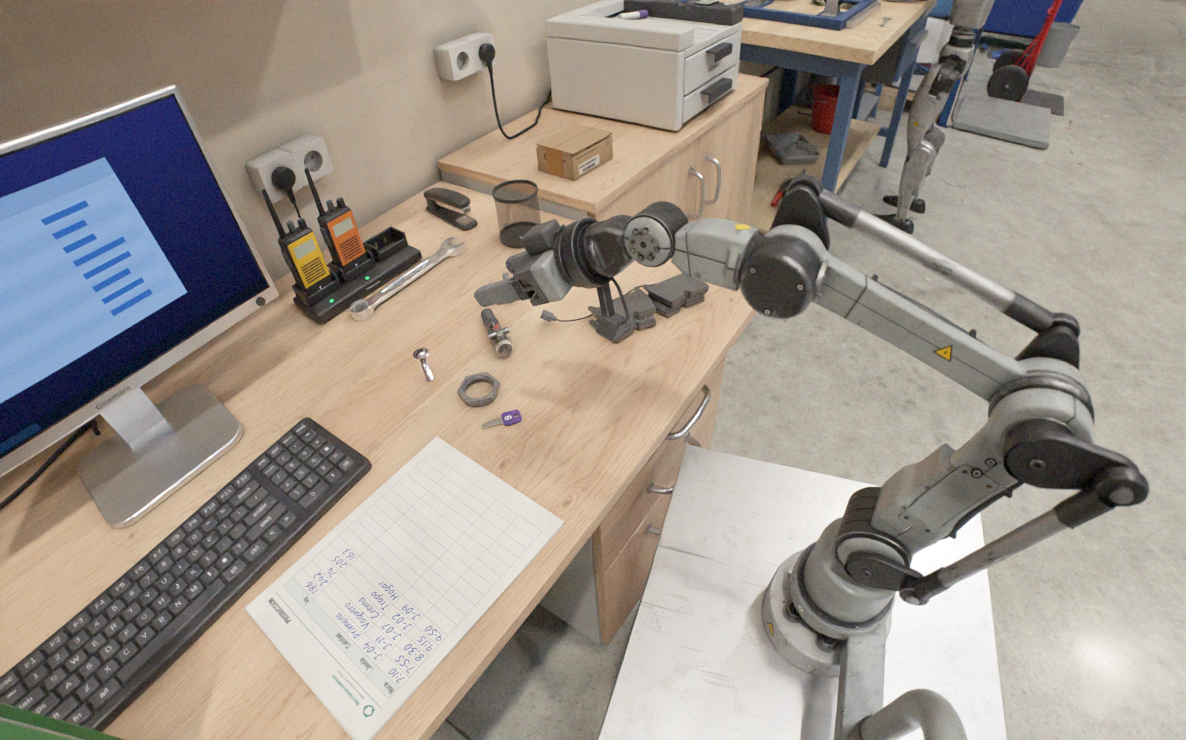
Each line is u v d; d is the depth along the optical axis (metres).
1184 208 2.444
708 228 0.390
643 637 0.638
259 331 0.902
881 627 0.539
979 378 0.354
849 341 1.879
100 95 0.684
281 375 0.821
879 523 0.454
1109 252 2.200
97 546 0.617
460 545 0.606
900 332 0.369
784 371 1.796
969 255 2.218
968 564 0.378
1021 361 0.344
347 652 0.523
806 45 1.466
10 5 0.584
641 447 0.692
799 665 0.590
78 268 0.545
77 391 0.581
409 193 1.221
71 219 0.525
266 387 0.804
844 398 1.698
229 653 0.524
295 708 0.486
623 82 1.254
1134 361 1.726
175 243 0.619
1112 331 1.840
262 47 0.837
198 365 0.850
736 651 0.618
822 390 1.728
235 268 0.690
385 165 1.139
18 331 0.519
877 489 0.493
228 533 0.608
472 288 0.946
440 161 1.232
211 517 0.616
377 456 0.703
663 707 0.580
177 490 0.675
